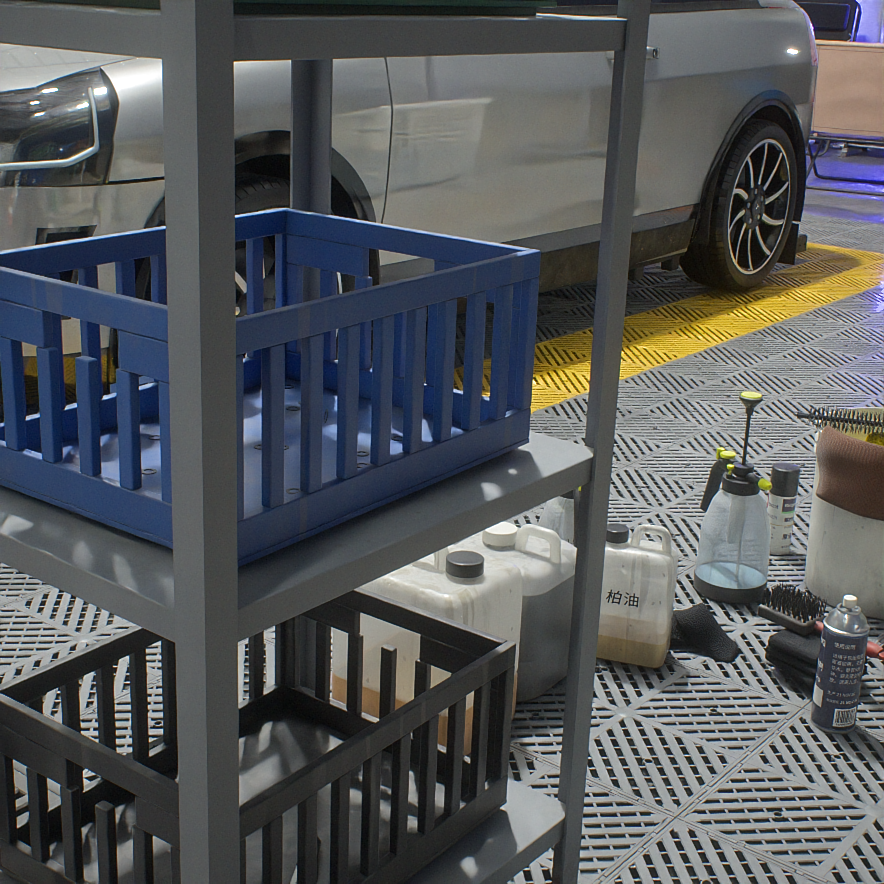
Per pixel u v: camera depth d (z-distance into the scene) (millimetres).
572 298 4929
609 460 1529
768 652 2266
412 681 1963
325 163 1694
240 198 3030
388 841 1570
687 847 1811
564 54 3891
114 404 1487
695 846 1852
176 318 1019
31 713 1405
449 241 1506
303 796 1322
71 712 1535
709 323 4644
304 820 1335
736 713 2157
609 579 2255
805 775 1995
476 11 1295
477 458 1441
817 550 2553
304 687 1929
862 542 2461
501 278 1403
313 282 1752
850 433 2653
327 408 1591
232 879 1178
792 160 5170
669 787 1947
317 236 1617
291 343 1682
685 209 4689
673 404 3732
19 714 1410
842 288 5279
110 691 1577
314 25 1035
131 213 2838
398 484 1336
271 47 1006
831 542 2511
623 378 3954
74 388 2915
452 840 1577
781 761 2079
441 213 3637
